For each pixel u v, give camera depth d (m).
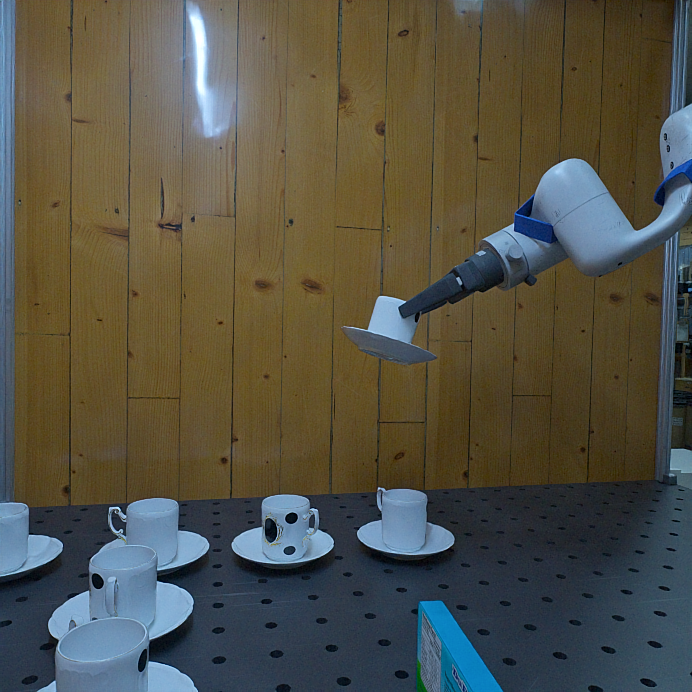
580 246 0.667
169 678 0.454
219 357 0.967
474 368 1.071
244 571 0.691
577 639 0.555
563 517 0.918
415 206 1.033
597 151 1.110
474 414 1.074
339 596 0.633
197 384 0.961
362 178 1.010
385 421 1.036
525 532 0.846
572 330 1.113
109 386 0.930
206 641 0.537
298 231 0.988
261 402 0.986
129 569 0.521
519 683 0.484
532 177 1.082
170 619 0.559
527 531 0.850
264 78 0.966
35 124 0.891
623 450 1.149
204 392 0.964
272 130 0.972
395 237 1.027
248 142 0.964
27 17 0.883
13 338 0.891
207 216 0.954
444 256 1.049
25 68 0.885
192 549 0.729
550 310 1.101
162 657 0.510
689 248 8.488
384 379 1.033
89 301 0.919
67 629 0.531
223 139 0.955
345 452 1.022
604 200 0.659
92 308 0.920
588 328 1.121
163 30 0.927
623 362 1.141
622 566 0.731
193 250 0.951
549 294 1.099
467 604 0.621
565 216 0.670
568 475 1.124
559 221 0.679
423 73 1.027
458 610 0.607
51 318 0.907
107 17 0.908
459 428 1.069
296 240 0.988
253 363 0.980
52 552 0.701
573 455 1.125
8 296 0.875
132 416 0.940
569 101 1.093
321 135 0.991
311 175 0.989
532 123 1.078
